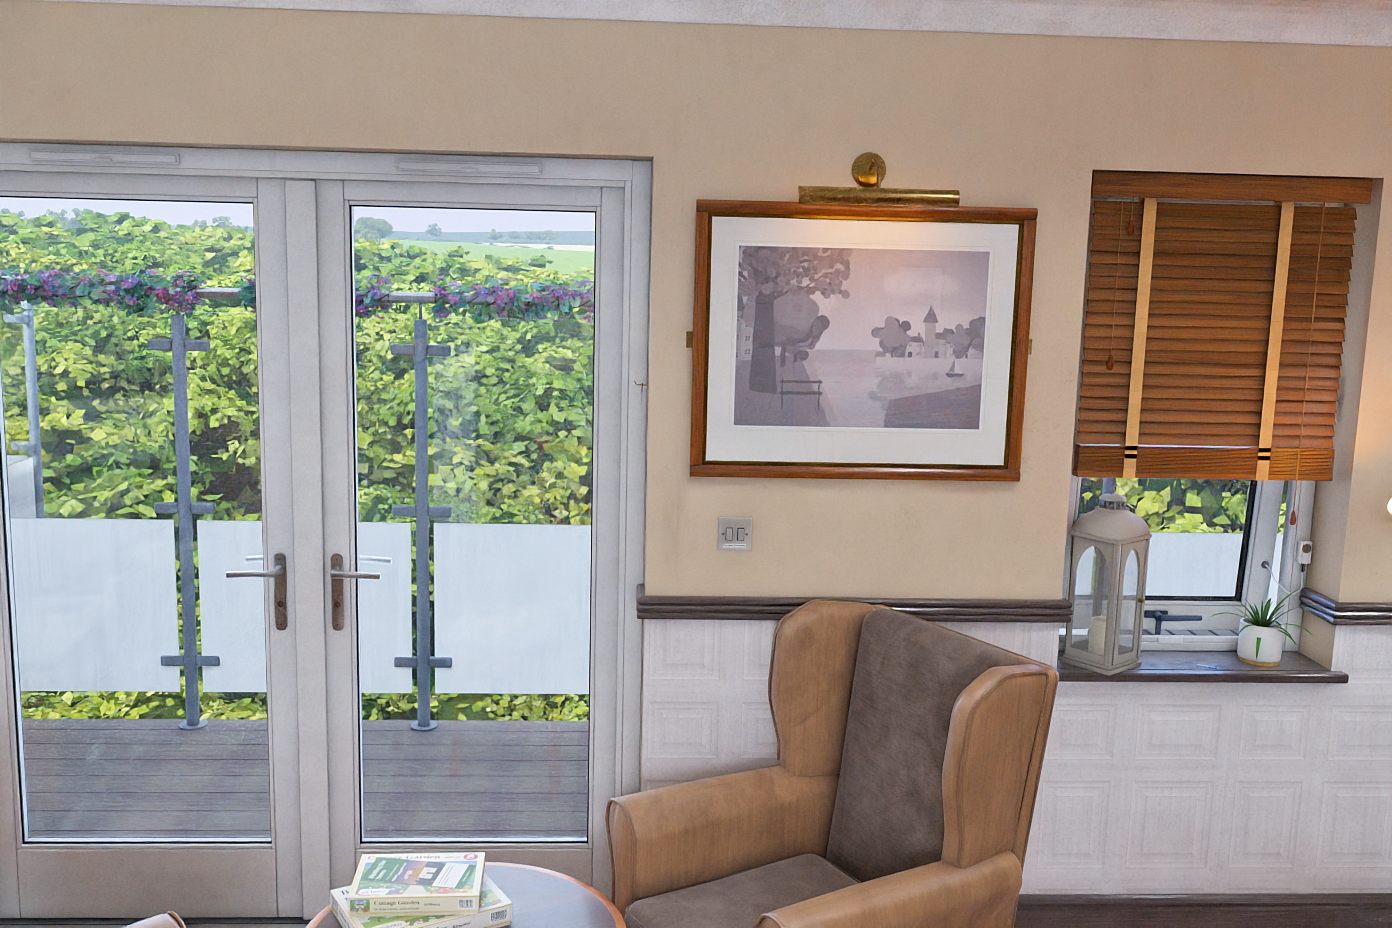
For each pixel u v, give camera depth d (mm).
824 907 2444
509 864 2805
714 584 3301
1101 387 3327
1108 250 3262
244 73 3044
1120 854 3479
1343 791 3484
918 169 3161
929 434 3258
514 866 2796
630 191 3261
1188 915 3497
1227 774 3458
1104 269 3275
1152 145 3182
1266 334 3323
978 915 2666
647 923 2752
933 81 3130
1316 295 3318
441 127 3087
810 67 3109
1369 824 3503
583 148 3112
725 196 3148
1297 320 3325
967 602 3323
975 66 3129
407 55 3057
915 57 3119
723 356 3200
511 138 3100
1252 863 3504
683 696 3345
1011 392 3243
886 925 2494
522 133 3099
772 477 3239
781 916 2404
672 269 3169
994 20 3103
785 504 3278
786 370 3214
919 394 3241
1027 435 3282
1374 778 3483
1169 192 3208
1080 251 3214
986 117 3150
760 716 3364
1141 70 3151
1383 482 3351
